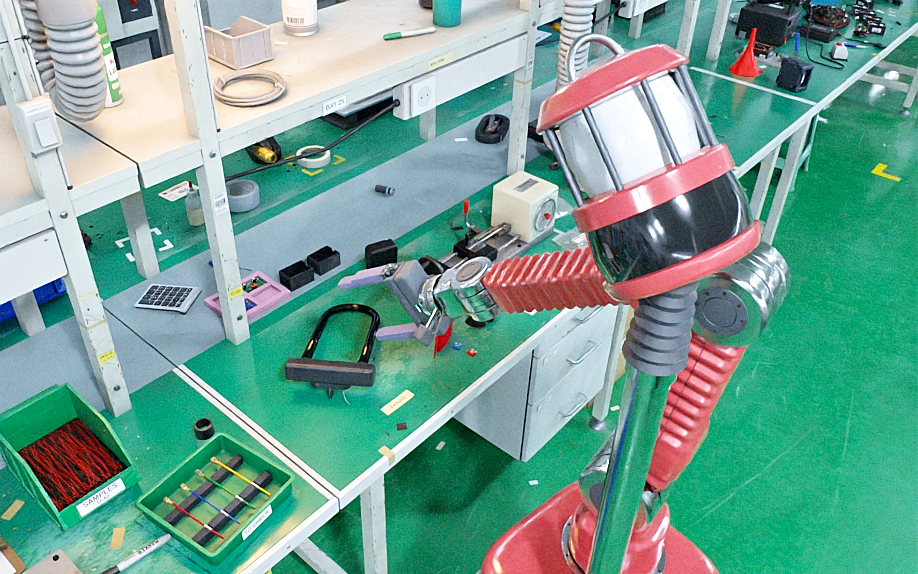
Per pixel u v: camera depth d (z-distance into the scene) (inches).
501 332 72.91
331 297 76.52
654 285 28.58
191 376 67.36
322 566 81.11
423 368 68.81
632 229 28.49
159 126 60.33
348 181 94.65
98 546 53.94
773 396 111.81
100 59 53.92
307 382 67.10
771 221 134.04
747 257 36.70
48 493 55.49
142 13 157.97
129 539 54.44
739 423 107.50
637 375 33.75
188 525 55.26
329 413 64.30
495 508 95.42
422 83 74.86
